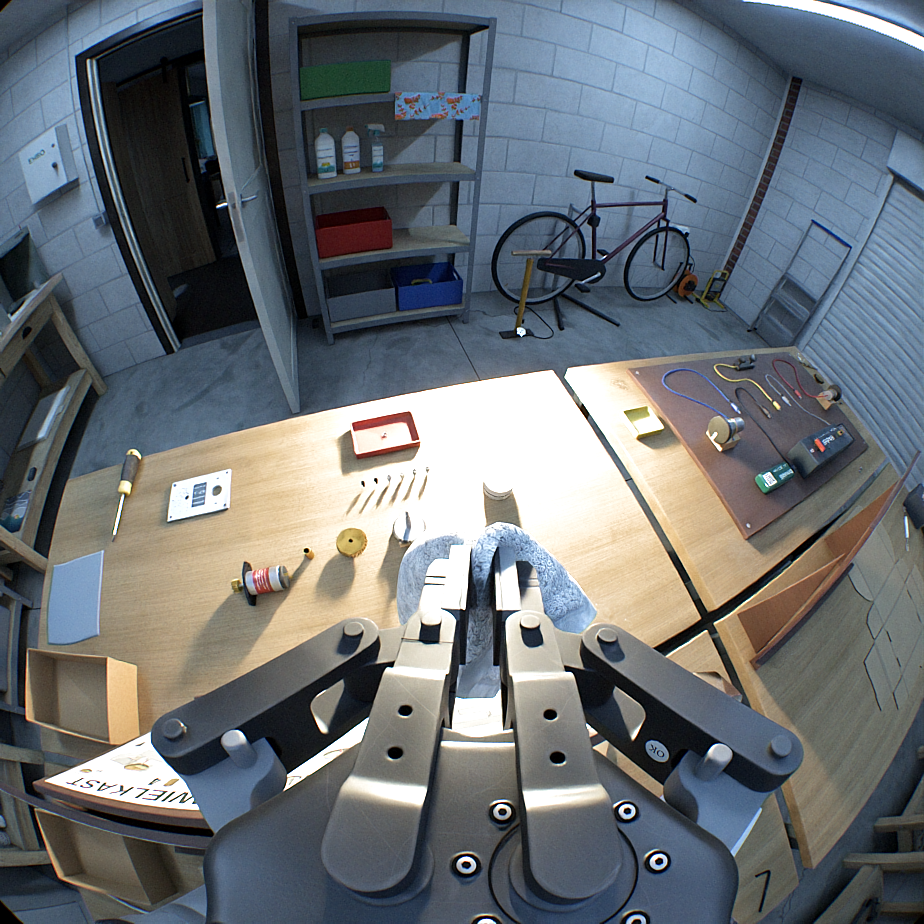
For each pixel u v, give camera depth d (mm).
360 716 77
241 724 50
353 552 515
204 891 142
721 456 695
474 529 145
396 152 1625
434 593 105
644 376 831
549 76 1406
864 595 497
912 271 1132
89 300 1436
